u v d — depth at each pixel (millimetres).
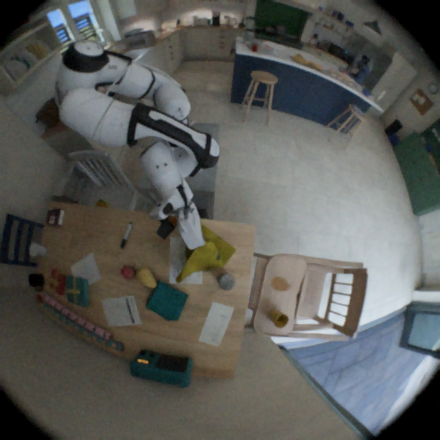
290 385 419
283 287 621
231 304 608
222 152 1689
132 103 1359
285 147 1726
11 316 301
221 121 1830
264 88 1602
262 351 794
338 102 1380
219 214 1501
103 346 529
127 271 590
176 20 1516
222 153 1686
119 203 1054
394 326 994
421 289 969
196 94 2018
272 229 1461
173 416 255
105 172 1480
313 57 1175
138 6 652
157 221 703
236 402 354
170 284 631
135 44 1118
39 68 376
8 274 528
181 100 383
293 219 1485
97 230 692
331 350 1072
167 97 375
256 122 1835
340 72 1113
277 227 1465
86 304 510
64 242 672
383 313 1106
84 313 573
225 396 395
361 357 957
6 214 549
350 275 1307
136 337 558
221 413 292
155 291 597
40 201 922
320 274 811
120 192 1077
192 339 565
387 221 1467
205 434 185
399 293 1146
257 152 1694
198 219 495
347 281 1291
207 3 1098
